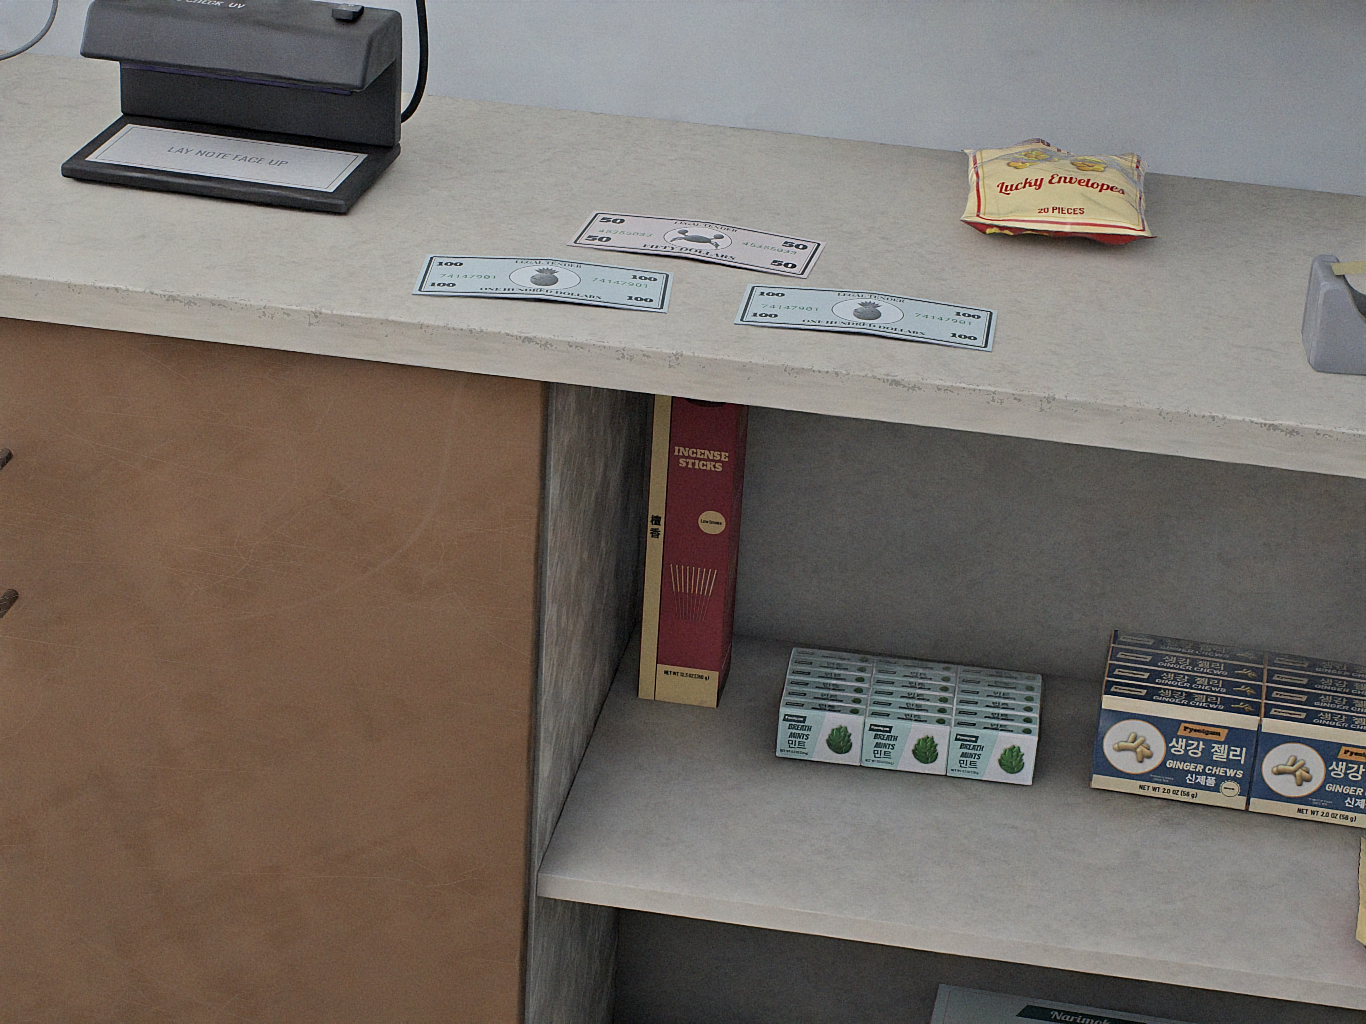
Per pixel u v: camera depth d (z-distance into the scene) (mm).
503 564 1938
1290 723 2141
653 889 2049
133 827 2070
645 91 2214
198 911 2091
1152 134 2165
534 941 2084
